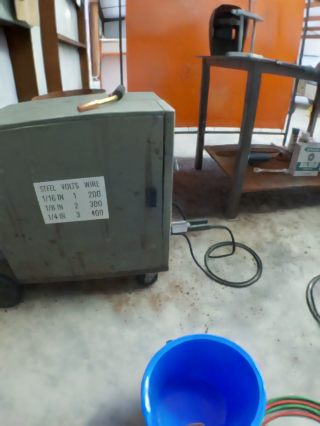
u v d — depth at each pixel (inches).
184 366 24.19
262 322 32.77
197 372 25.37
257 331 31.58
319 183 54.07
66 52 145.43
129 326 32.39
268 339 30.40
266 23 64.48
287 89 79.25
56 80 104.26
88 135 22.29
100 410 22.62
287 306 34.86
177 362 22.91
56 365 26.65
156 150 24.57
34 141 21.41
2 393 22.37
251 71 36.46
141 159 24.83
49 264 30.88
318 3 273.07
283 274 40.52
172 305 35.61
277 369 26.63
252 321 33.01
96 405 23.07
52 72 101.63
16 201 24.55
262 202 60.60
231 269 41.79
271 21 64.15
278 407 22.05
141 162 25.03
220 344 20.86
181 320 33.44
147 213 28.88
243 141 43.37
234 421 19.01
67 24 142.12
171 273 40.99
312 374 25.43
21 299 34.62
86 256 31.22
